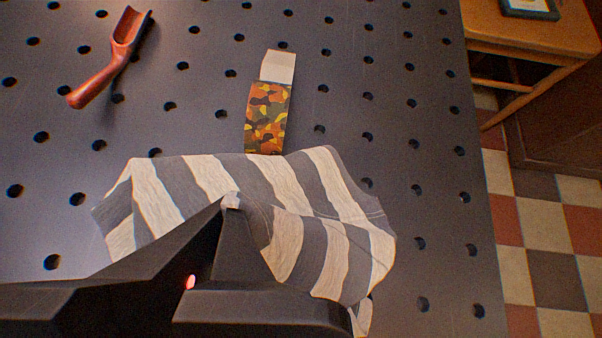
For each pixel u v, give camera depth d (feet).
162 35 1.066
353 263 0.624
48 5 1.059
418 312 0.821
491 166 3.922
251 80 1.040
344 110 1.040
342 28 1.184
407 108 1.076
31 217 0.793
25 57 0.968
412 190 1.001
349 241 0.664
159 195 0.716
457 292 0.854
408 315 0.815
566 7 2.886
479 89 4.397
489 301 0.855
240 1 1.172
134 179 0.727
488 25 2.655
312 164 0.859
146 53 1.029
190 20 1.107
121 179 0.765
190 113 0.964
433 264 0.876
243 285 0.193
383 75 1.119
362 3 1.251
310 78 1.074
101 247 0.787
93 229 0.801
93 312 0.180
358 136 1.007
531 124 3.755
